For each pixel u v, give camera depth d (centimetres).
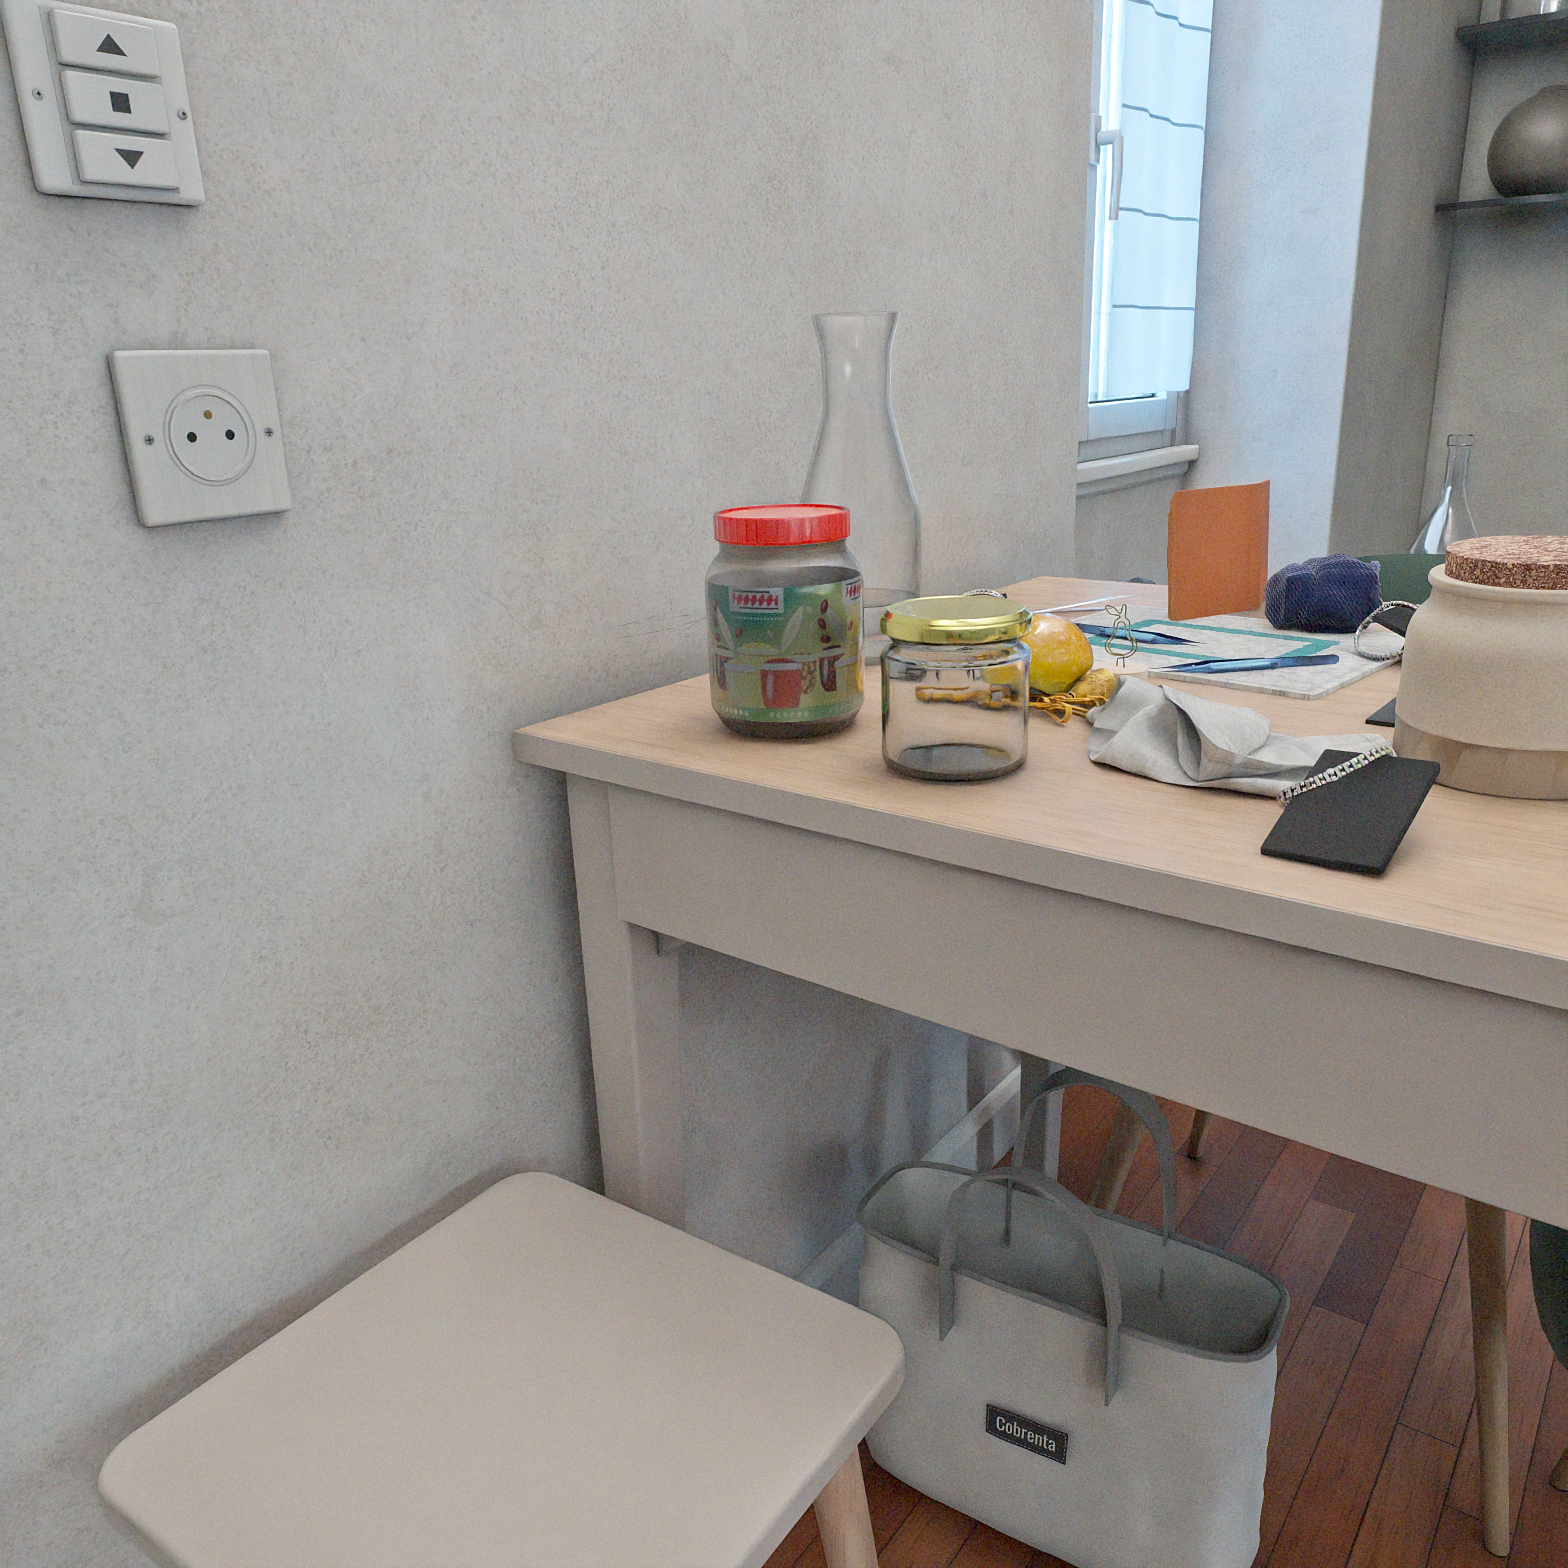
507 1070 92.0
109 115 59.0
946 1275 103.9
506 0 77.2
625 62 85.6
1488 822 62.8
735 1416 67.5
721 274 96.6
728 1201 117.8
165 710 67.3
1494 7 280.9
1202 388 257.7
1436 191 276.1
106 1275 69.7
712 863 78.6
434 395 77.6
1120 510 241.0
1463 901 53.9
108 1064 67.9
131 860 67.1
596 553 90.8
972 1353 106.9
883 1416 115.1
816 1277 131.5
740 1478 63.7
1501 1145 53.2
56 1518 69.7
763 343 101.9
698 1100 111.4
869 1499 115.9
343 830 77.4
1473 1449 118.9
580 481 88.4
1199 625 109.0
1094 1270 111.7
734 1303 75.6
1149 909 59.2
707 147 93.2
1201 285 252.4
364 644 76.5
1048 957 64.9
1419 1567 107.5
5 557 59.9
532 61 79.4
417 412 76.8
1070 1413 103.6
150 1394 73.1
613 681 94.3
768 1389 69.2
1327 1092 57.4
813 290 106.0
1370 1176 158.7
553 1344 72.9
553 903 93.0
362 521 75.0
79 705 63.7
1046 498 147.3
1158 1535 102.3
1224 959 58.8
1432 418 309.8
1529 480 301.5
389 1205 85.1
